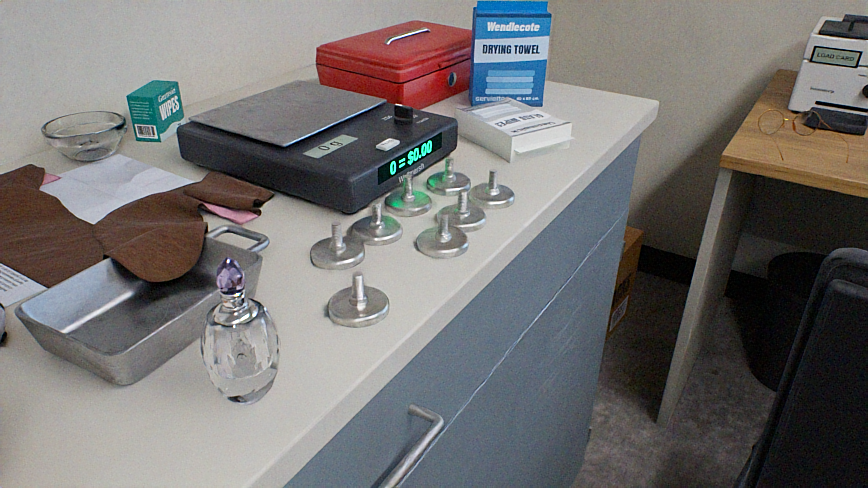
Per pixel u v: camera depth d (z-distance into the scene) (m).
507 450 0.918
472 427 0.766
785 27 1.800
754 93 1.906
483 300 0.686
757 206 1.998
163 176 0.777
